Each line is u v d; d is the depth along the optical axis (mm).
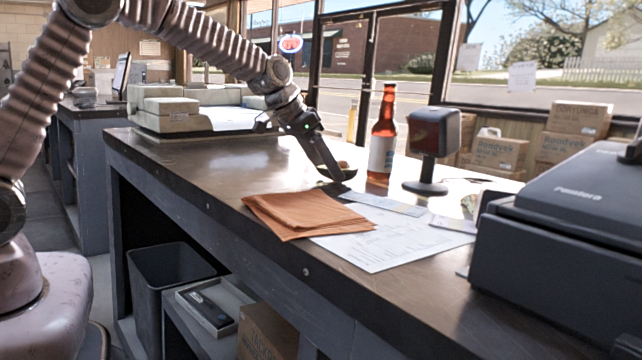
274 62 809
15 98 621
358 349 491
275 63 810
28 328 634
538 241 384
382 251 556
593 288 349
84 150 2464
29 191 4033
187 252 1721
